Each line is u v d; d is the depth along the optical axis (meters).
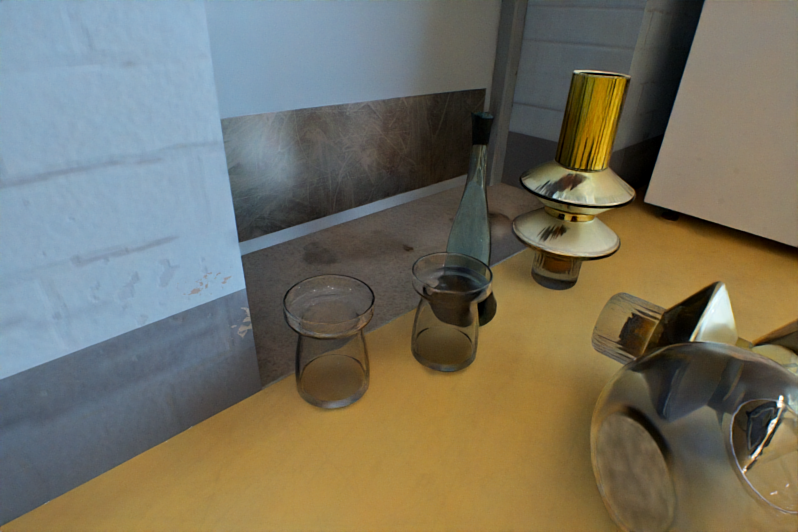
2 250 0.305
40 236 0.319
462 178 1.189
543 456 0.469
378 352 0.608
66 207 0.324
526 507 0.417
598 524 0.404
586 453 0.473
